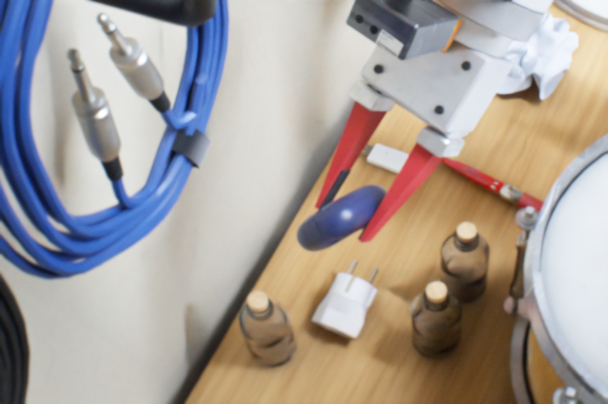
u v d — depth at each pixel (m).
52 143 0.595
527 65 1.061
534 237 0.717
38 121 0.576
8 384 0.423
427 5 0.593
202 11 0.382
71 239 0.463
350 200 0.655
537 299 0.685
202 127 0.541
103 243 0.476
